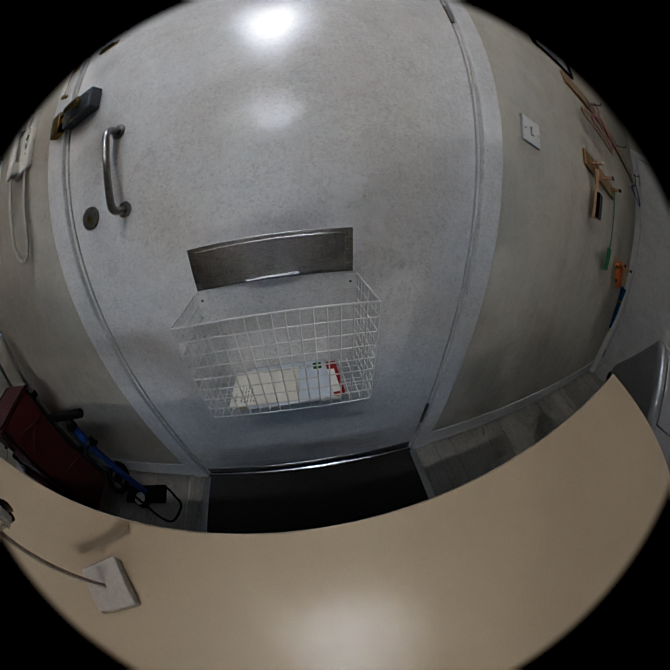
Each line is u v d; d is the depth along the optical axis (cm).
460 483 75.6
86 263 30.8
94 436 63.6
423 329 56.1
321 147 29.7
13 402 22.9
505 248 44.2
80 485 44.5
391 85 21.8
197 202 31.7
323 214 37.3
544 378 89.4
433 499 15.2
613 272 53.4
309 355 55.4
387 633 6.7
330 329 52.0
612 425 13.7
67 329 36.9
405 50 15.0
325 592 10.0
